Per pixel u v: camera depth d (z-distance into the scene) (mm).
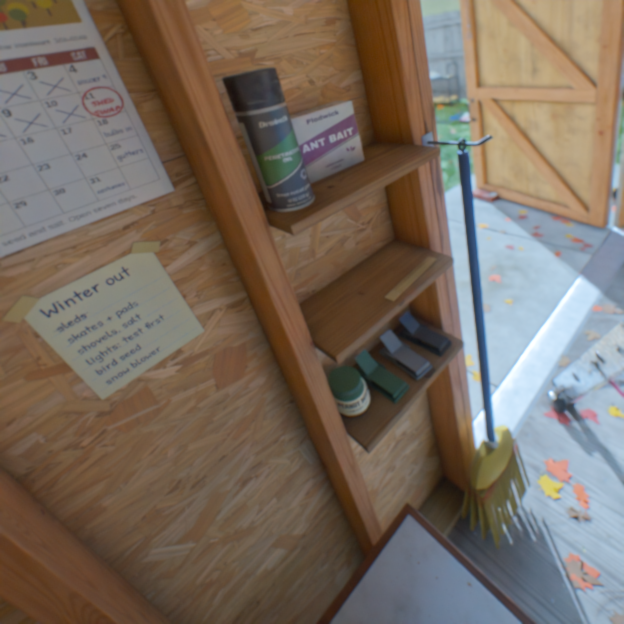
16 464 433
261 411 664
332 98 640
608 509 1103
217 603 680
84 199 424
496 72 2599
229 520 662
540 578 998
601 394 1418
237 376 616
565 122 2324
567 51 2141
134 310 487
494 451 984
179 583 616
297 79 587
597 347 1088
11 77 365
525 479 1141
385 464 982
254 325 619
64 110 397
